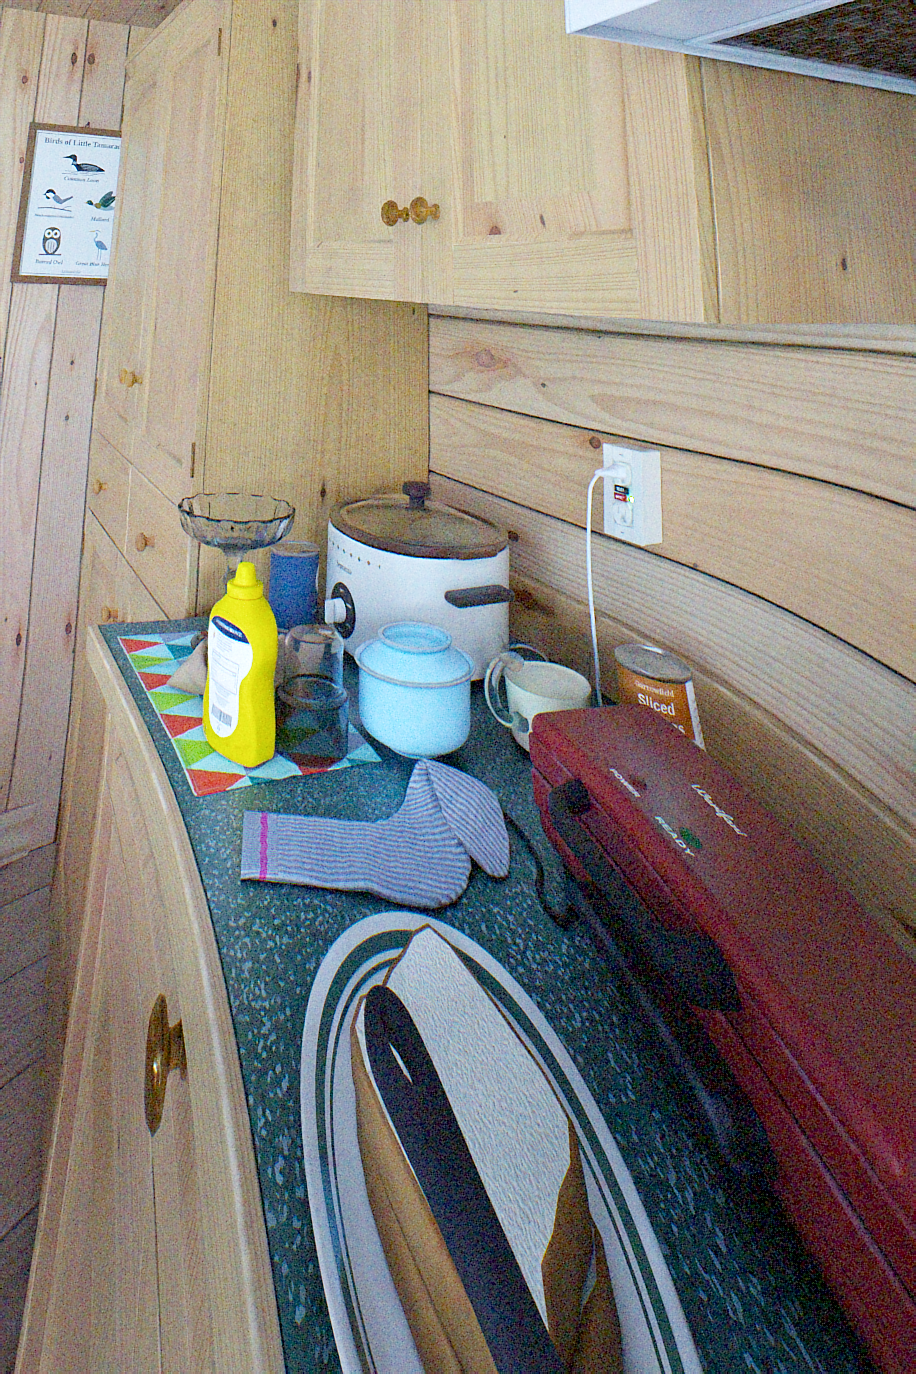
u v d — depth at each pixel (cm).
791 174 74.9
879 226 77.8
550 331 130.9
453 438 149.9
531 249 88.7
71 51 267.7
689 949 66.2
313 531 144.9
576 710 84.5
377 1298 58.7
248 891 74.1
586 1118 64.5
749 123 74.4
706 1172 67.7
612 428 116.1
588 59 84.8
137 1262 85.3
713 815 74.2
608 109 81.9
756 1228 67.0
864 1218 62.3
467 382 148.5
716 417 100.8
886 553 81.8
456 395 150.9
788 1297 65.7
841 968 67.1
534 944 74.1
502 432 137.8
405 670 92.2
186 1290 76.4
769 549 91.7
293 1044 66.1
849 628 84.5
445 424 152.7
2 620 223.9
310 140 146.0
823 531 86.8
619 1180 63.1
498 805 82.7
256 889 74.3
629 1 62.1
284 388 149.0
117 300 212.2
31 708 221.2
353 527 118.8
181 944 73.6
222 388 145.2
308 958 70.1
